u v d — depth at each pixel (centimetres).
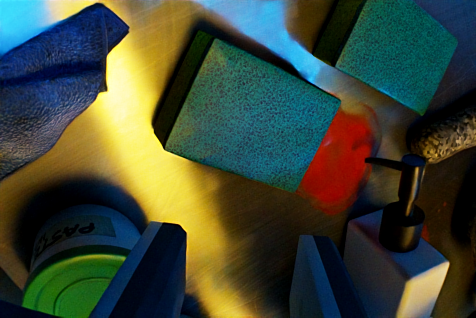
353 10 26.3
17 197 24.9
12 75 19.7
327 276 8.1
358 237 35.8
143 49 24.6
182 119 23.8
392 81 28.9
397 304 31.5
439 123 35.0
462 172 42.5
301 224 35.5
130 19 23.5
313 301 7.6
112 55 24.0
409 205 31.9
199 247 32.4
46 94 20.5
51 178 25.5
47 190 25.7
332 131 32.6
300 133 27.6
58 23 21.8
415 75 29.5
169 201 29.7
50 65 21.6
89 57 23.0
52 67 21.8
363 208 37.8
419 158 31.2
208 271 33.7
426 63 29.4
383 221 33.2
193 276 33.4
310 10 27.7
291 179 28.8
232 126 25.3
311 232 36.4
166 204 29.7
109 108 25.3
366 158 32.6
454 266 51.0
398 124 35.3
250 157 26.7
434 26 28.2
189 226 31.2
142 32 24.1
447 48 29.5
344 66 27.0
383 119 34.3
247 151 26.4
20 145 21.6
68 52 22.2
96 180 26.8
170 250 8.9
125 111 25.8
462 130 34.6
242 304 37.0
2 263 26.2
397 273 31.1
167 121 24.7
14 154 22.3
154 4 23.7
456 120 35.1
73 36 21.7
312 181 33.9
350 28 26.2
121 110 25.6
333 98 27.7
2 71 19.2
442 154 34.3
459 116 35.4
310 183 33.9
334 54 27.0
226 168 26.3
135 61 24.7
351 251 37.3
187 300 34.3
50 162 25.0
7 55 19.5
